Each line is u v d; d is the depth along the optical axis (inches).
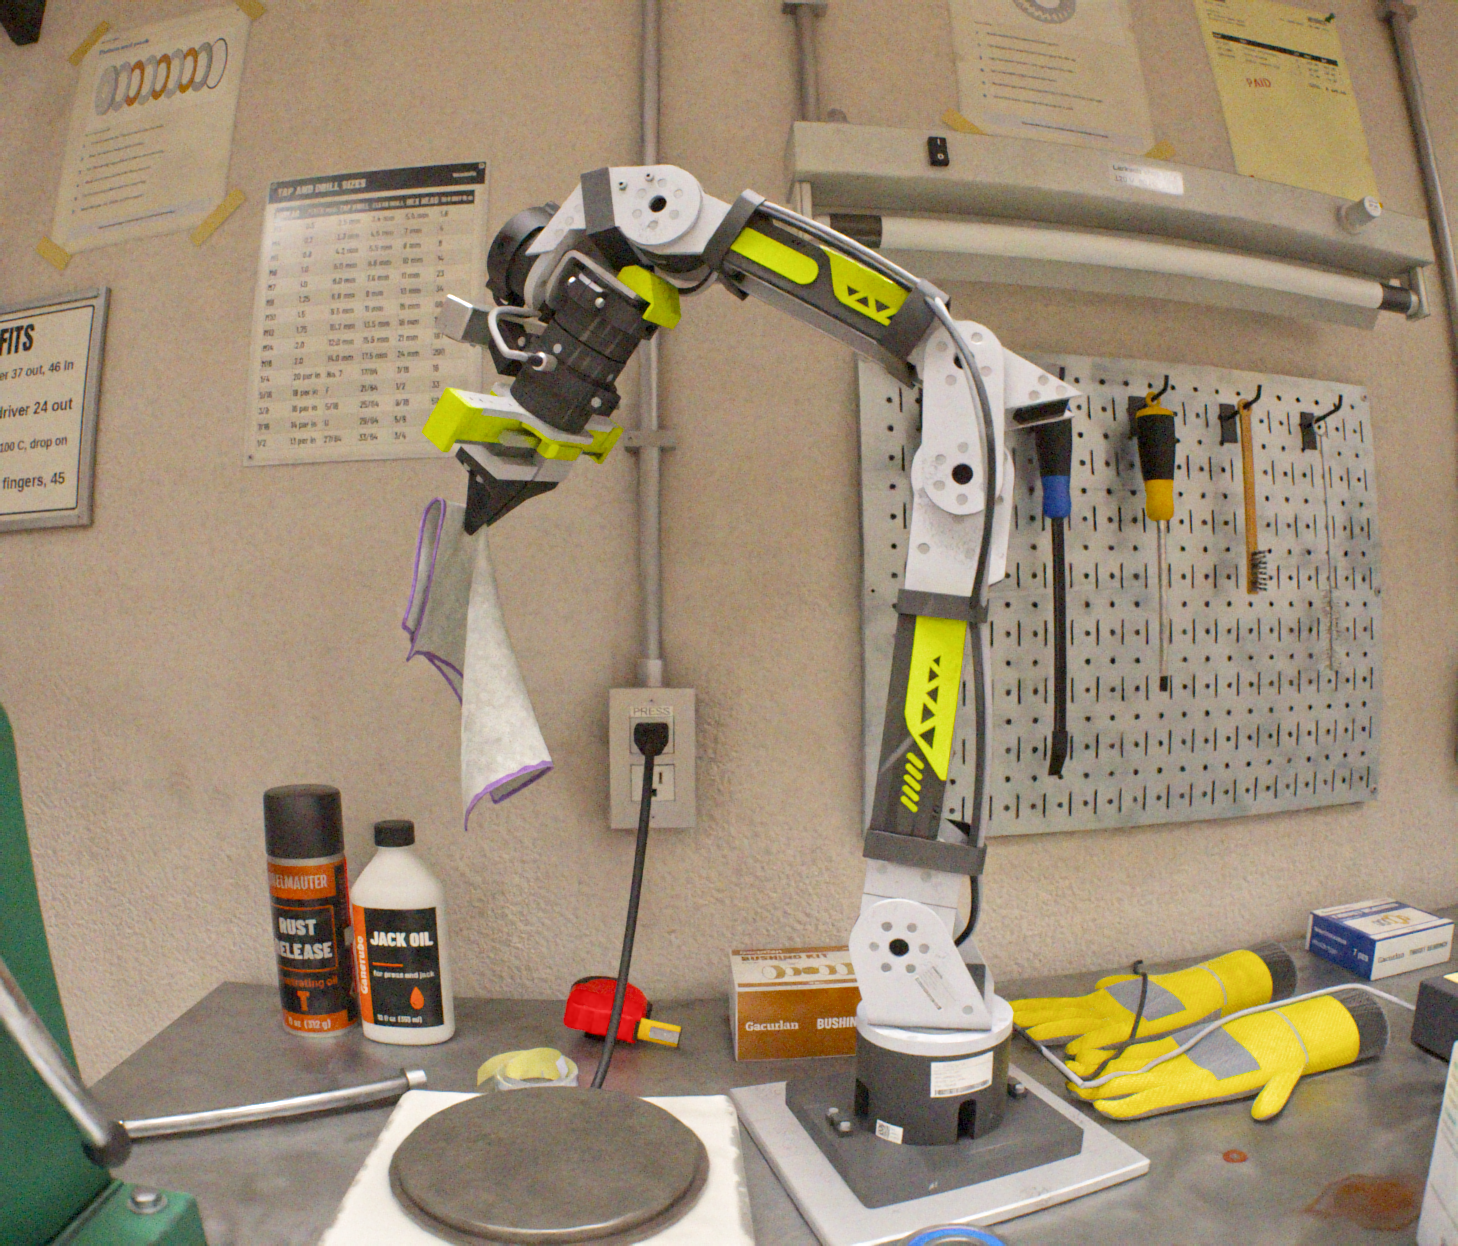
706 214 21.43
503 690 24.33
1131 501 32.00
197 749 31.63
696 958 32.23
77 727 31.45
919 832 19.97
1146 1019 25.53
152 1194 14.12
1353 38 33.28
